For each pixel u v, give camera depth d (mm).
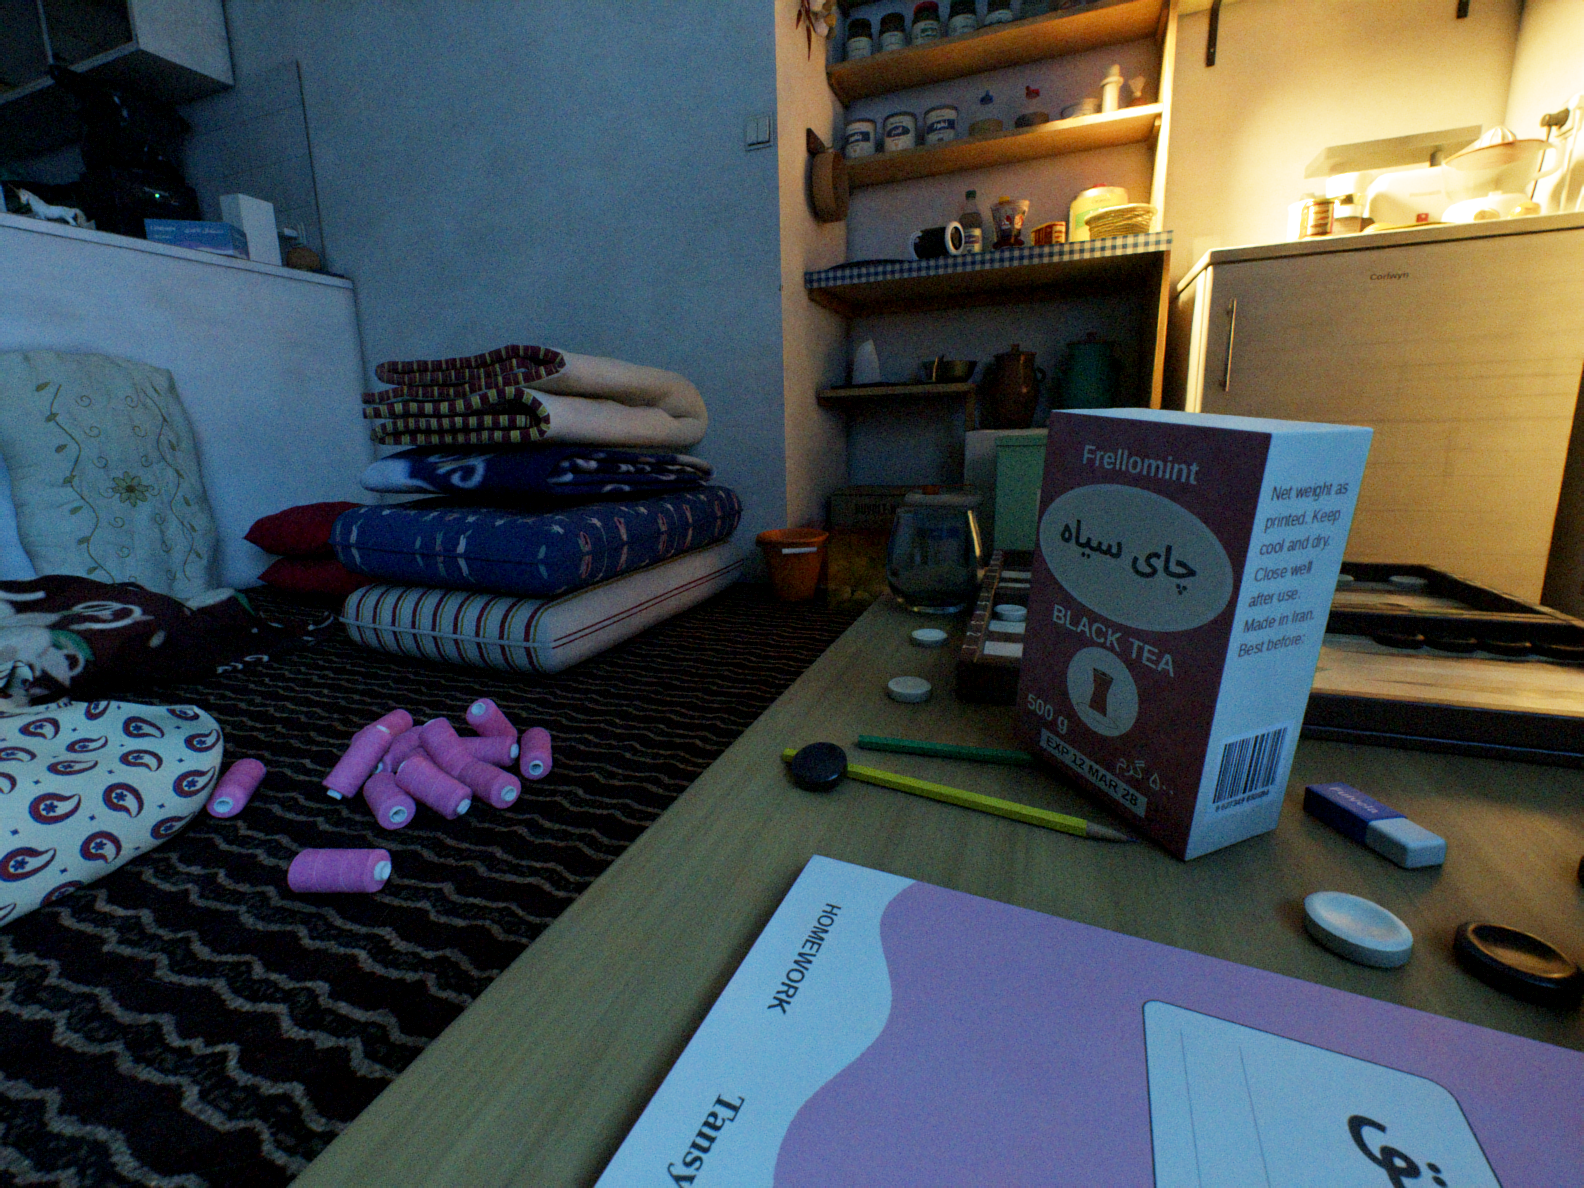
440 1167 164
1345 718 358
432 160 2285
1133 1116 162
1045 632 325
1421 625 492
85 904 720
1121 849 277
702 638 1570
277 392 2296
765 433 2010
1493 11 1748
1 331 1693
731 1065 178
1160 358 1773
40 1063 536
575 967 224
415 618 1397
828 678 473
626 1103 178
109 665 1263
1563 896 244
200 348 2085
